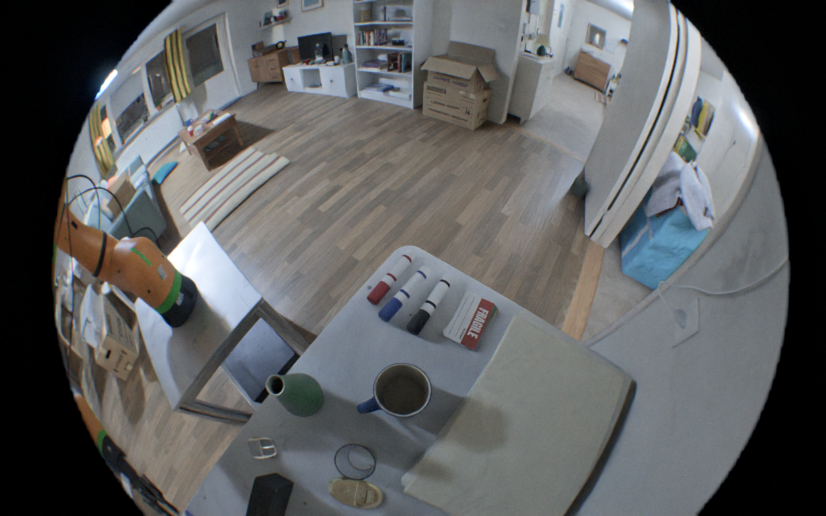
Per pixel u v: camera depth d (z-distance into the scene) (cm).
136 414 77.3
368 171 189.5
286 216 165.6
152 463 60.9
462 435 37.3
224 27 196.1
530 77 195.2
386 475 36.1
